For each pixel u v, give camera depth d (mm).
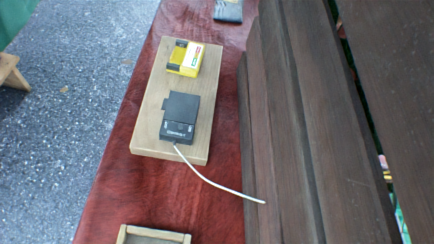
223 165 483
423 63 126
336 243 185
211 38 626
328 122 206
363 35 171
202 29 637
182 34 622
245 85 486
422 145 124
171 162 475
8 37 1421
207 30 637
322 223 220
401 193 134
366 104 201
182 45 551
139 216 427
